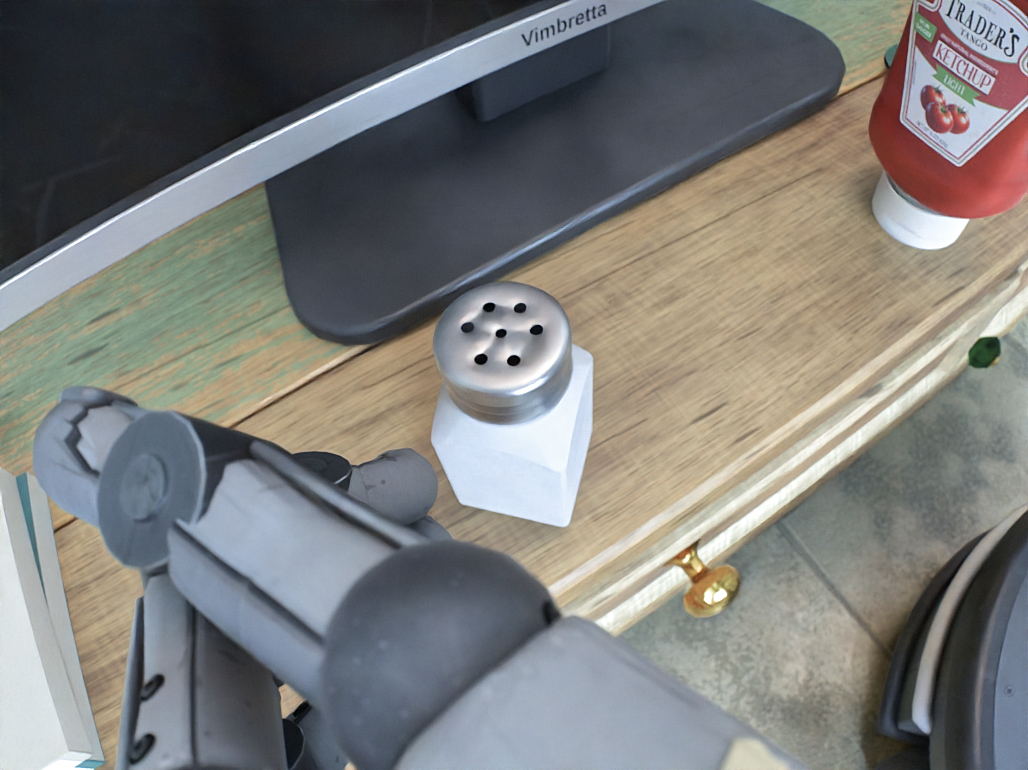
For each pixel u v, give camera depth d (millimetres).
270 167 288
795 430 273
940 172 268
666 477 265
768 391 279
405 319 302
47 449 74
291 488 67
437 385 297
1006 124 230
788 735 662
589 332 303
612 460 271
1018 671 439
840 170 341
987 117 236
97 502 67
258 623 55
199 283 345
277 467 69
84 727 218
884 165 297
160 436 66
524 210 324
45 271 259
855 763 637
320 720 108
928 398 734
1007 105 225
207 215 372
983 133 241
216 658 66
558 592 249
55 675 221
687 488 261
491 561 55
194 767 53
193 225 370
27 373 328
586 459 272
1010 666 442
